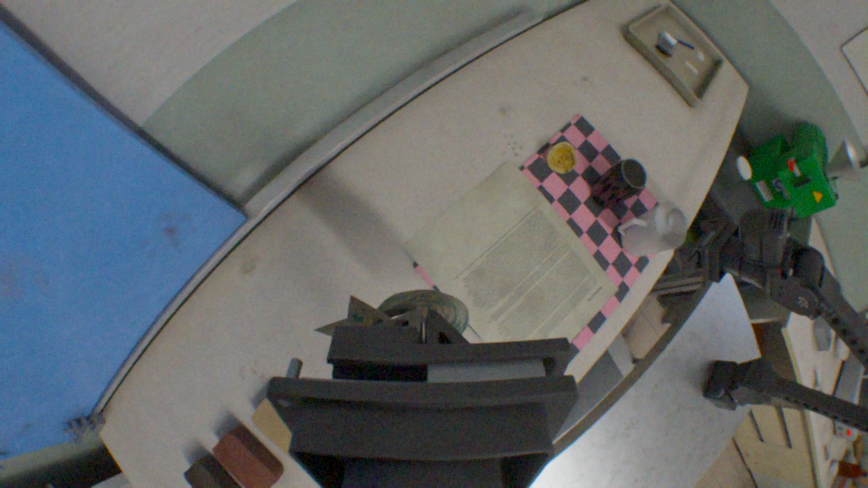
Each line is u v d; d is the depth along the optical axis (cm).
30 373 20.2
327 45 36.5
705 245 37.7
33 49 7.4
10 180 10.5
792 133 69.2
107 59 15.2
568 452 54.0
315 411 10.1
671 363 57.8
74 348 28.4
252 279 56.3
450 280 57.6
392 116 62.9
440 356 11.5
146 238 32.0
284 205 58.9
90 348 32.2
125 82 18.6
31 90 8.8
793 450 75.7
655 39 73.2
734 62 76.6
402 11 39.9
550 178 61.9
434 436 9.4
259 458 46.3
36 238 15.8
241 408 52.1
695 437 54.8
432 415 10.0
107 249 26.7
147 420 49.4
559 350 11.4
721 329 59.6
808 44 40.6
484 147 62.6
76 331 27.6
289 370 11.5
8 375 15.9
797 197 61.1
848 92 34.9
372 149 61.4
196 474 43.4
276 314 55.5
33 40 7.5
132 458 46.9
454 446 9.1
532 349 11.5
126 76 18.3
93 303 28.7
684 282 76.9
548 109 65.1
